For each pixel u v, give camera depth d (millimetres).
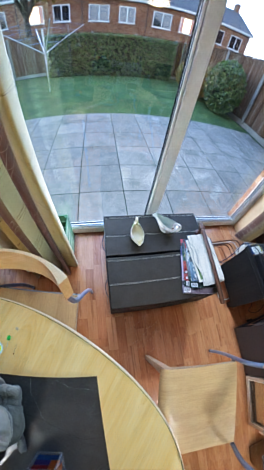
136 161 2038
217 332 1104
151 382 910
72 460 228
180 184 1890
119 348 1019
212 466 560
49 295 740
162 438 282
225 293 1270
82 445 255
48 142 2172
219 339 1076
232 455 591
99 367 382
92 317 1112
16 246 783
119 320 1118
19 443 216
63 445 248
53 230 846
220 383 579
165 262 1028
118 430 292
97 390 342
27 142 442
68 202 1608
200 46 391
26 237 772
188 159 2202
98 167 1916
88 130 2407
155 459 248
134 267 995
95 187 1739
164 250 1070
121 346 1027
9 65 271
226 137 2901
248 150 2761
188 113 651
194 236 1087
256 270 910
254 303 1232
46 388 327
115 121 2655
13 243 760
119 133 2410
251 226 1353
